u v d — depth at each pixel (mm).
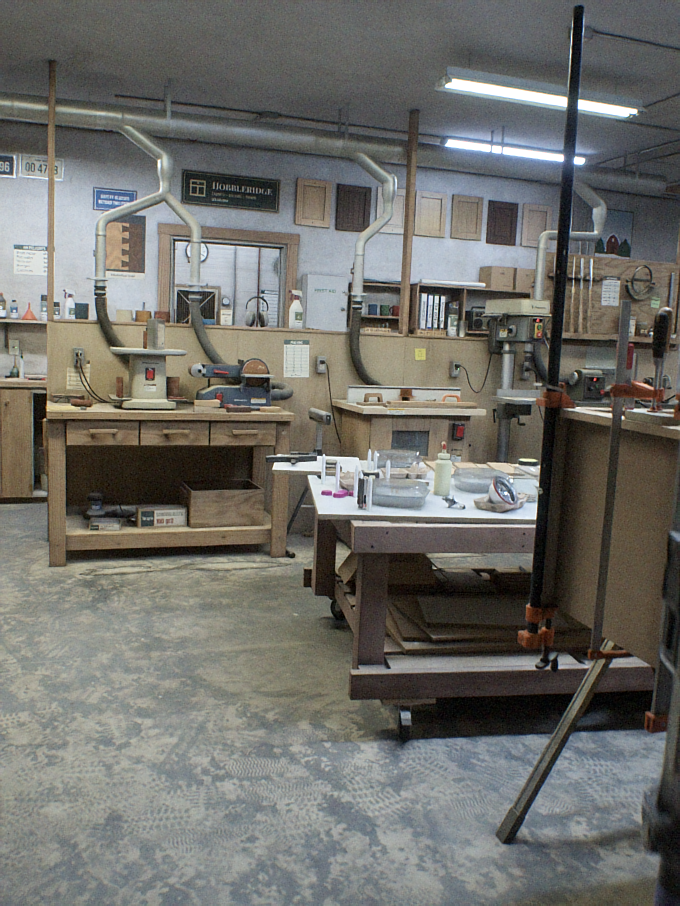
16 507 6005
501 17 3845
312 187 7001
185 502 5020
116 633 3610
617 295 6154
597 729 2889
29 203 6330
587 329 6034
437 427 5201
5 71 4975
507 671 2759
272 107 5581
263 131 5269
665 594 433
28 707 2863
